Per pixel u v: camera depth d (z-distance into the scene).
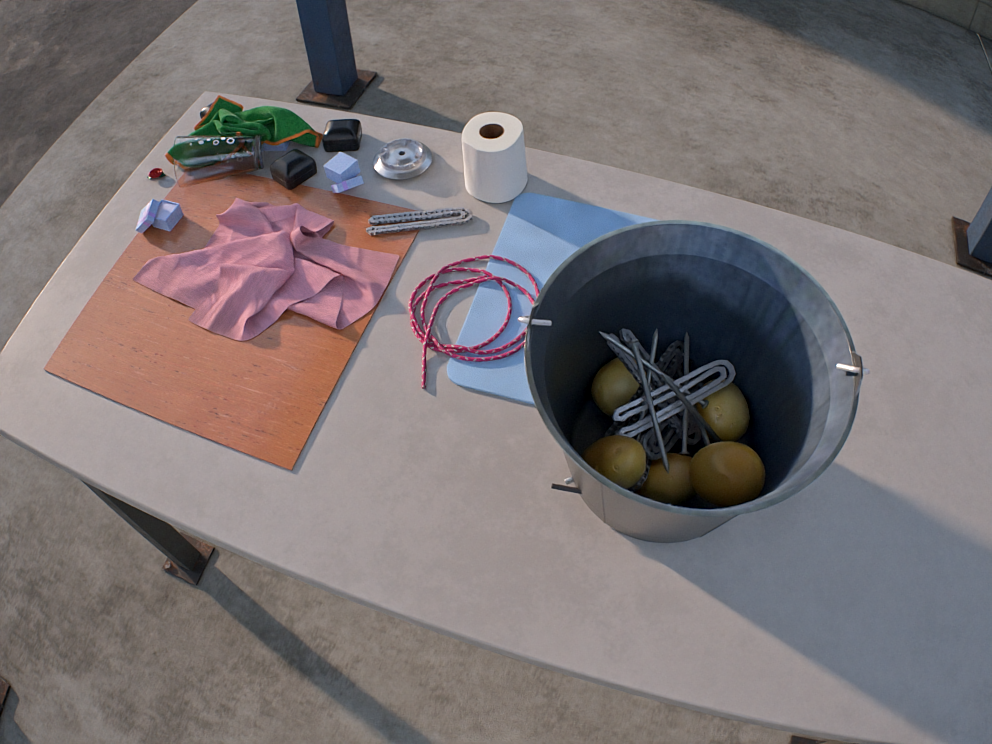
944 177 2.289
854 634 0.755
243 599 1.531
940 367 0.954
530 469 0.881
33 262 2.099
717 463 0.746
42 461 1.707
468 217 1.096
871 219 2.157
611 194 1.134
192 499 0.857
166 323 1.002
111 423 0.915
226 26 2.819
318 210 1.118
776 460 0.783
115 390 0.941
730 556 0.816
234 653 1.462
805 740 1.336
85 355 0.973
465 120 2.397
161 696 1.396
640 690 0.736
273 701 1.407
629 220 1.097
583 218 1.100
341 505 0.856
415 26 2.740
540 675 1.447
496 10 2.800
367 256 1.062
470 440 0.903
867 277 1.044
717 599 0.788
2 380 0.953
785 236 1.088
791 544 0.821
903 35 2.836
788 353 0.777
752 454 0.744
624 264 0.786
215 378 0.951
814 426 0.706
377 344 0.982
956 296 1.026
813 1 2.940
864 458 0.880
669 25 2.748
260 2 2.921
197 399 0.933
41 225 2.193
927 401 0.924
